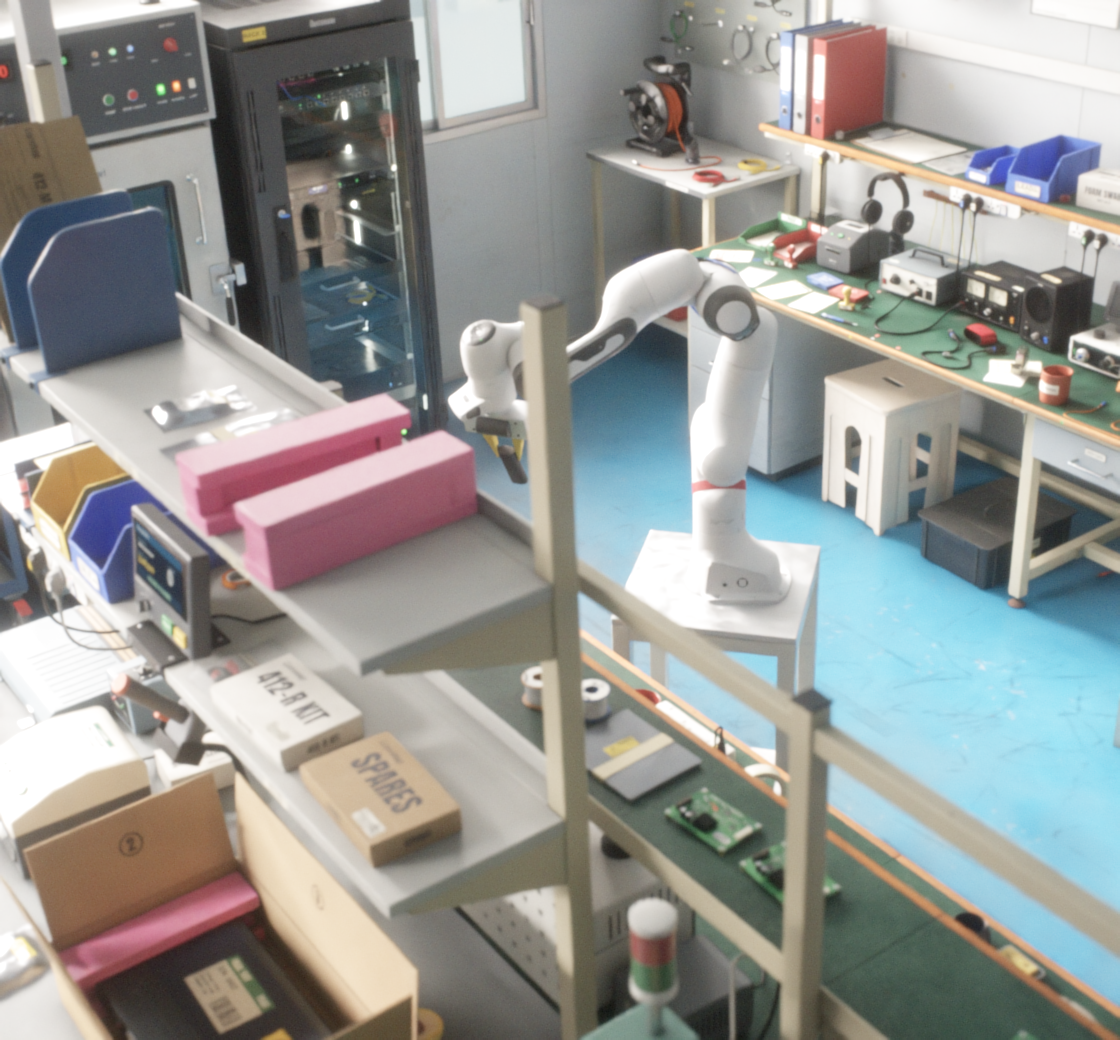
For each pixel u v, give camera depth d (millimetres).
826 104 5390
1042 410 4451
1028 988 1915
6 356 2646
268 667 2385
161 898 2518
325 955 2362
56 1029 2432
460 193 6241
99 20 4442
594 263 6577
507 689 2498
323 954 2368
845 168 5887
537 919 2342
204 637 2440
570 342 6822
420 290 5326
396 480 2011
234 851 2740
